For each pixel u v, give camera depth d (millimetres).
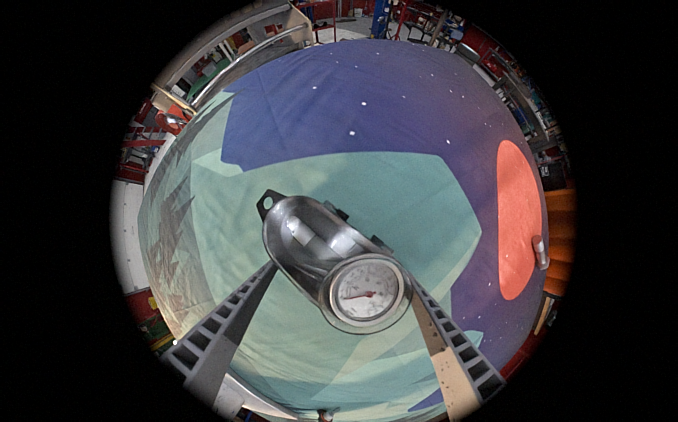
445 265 102
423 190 105
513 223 104
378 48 116
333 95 109
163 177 105
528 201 106
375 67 112
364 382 95
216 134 107
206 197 104
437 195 105
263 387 91
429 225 104
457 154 107
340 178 105
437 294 101
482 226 104
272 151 106
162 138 1053
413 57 116
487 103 114
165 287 96
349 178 105
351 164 105
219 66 866
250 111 108
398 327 100
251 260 102
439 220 104
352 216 104
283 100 108
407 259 103
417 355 97
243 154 106
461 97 112
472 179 106
